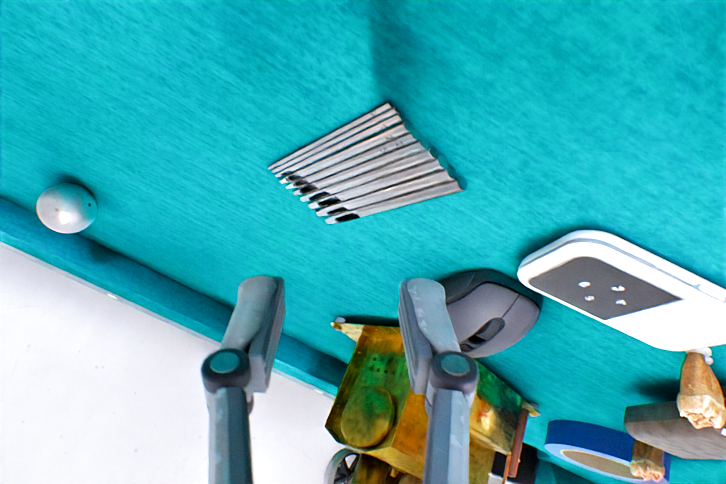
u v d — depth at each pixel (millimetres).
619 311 242
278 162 258
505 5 141
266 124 236
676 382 322
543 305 286
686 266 214
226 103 233
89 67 249
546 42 147
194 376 1553
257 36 188
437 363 122
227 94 227
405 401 395
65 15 219
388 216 270
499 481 1868
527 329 286
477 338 346
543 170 195
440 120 191
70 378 1420
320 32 175
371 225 286
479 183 216
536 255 237
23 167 424
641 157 171
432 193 223
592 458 533
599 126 166
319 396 1692
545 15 140
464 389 118
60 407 1390
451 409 111
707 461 445
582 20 137
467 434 110
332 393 636
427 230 268
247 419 109
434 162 207
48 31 235
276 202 305
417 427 390
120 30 214
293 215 312
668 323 235
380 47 171
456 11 148
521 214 225
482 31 151
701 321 223
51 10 220
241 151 267
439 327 135
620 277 216
